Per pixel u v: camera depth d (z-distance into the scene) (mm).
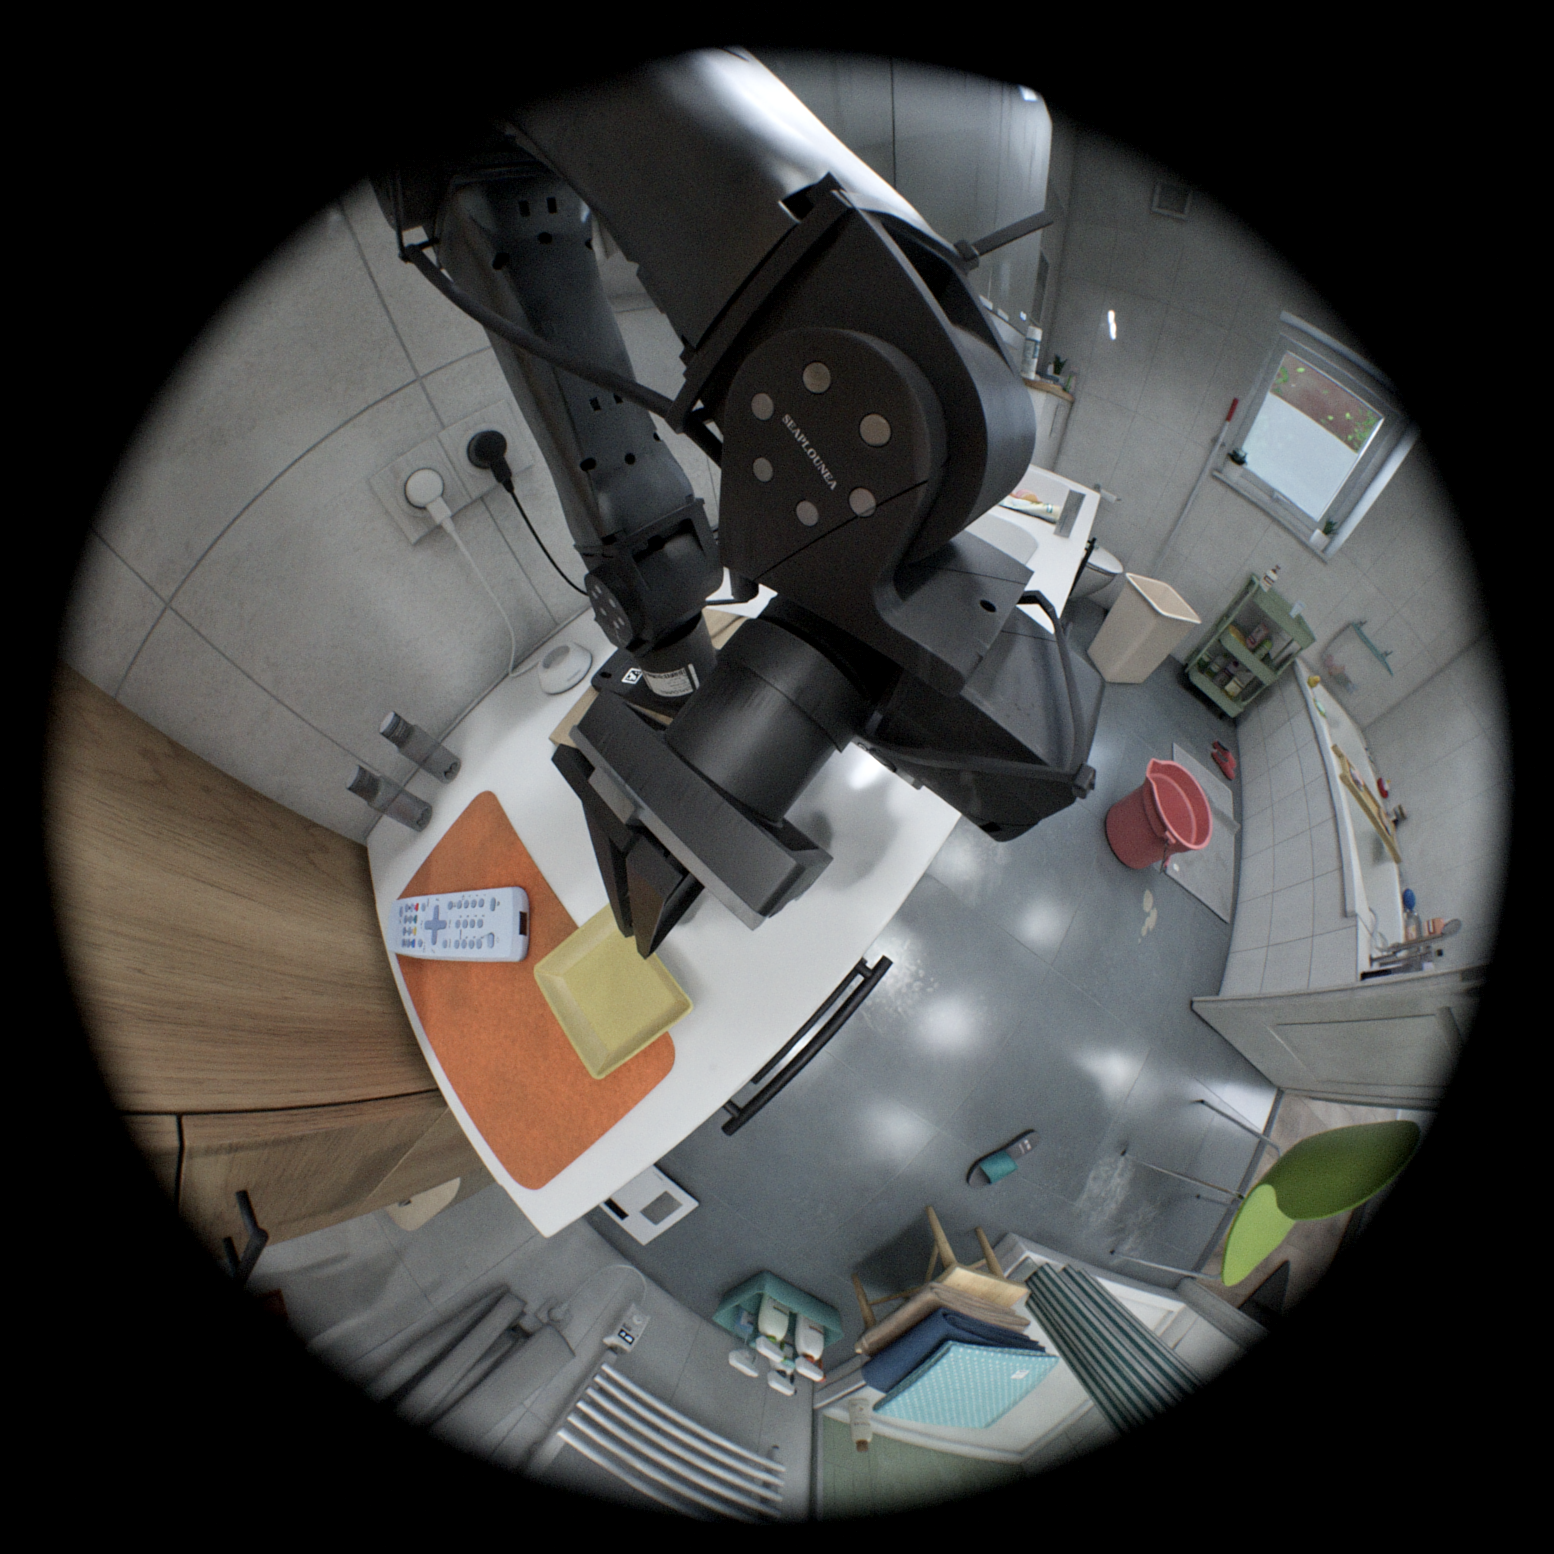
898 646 74
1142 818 820
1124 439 804
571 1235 470
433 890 241
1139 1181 390
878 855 230
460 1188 261
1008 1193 523
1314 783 478
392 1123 106
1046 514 455
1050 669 89
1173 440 611
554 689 327
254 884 104
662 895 103
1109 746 1167
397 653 241
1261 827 745
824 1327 325
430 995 195
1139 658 1136
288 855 157
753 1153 702
